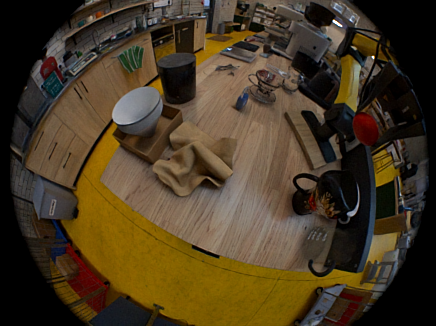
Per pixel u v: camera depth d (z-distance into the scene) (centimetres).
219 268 92.3
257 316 67.0
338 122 22.7
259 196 27.8
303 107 42.3
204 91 38.0
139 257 85.6
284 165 31.4
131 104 23.3
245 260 22.3
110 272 69.2
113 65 81.8
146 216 23.5
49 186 46.5
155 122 23.4
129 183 25.4
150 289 72.6
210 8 205.2
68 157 72.2
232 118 34.8
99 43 61.1
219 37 285.2
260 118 36.1
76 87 53.8
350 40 10.2
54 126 45.5
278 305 73.3
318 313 43.4
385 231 68.4
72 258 46.0
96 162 111.7
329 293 53.2
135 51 90.1
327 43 36.6
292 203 27.6
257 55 56.9
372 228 13.7
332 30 193.0
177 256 92.6
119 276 70.5
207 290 81.4
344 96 20.4
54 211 48.2
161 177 21.6
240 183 28.5
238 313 69.7
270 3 228.9
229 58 50.1
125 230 93.1
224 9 221.2
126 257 82.3
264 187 28.7
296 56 49.2
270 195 28.2
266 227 25.4
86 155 102.1
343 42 13.2
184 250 95.7
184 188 26.5
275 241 24.3
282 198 28.2
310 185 30.2
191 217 24.8
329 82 35.5
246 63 49.8
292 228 25.6
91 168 108.0
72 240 67.5
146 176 26.6
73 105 60.4
